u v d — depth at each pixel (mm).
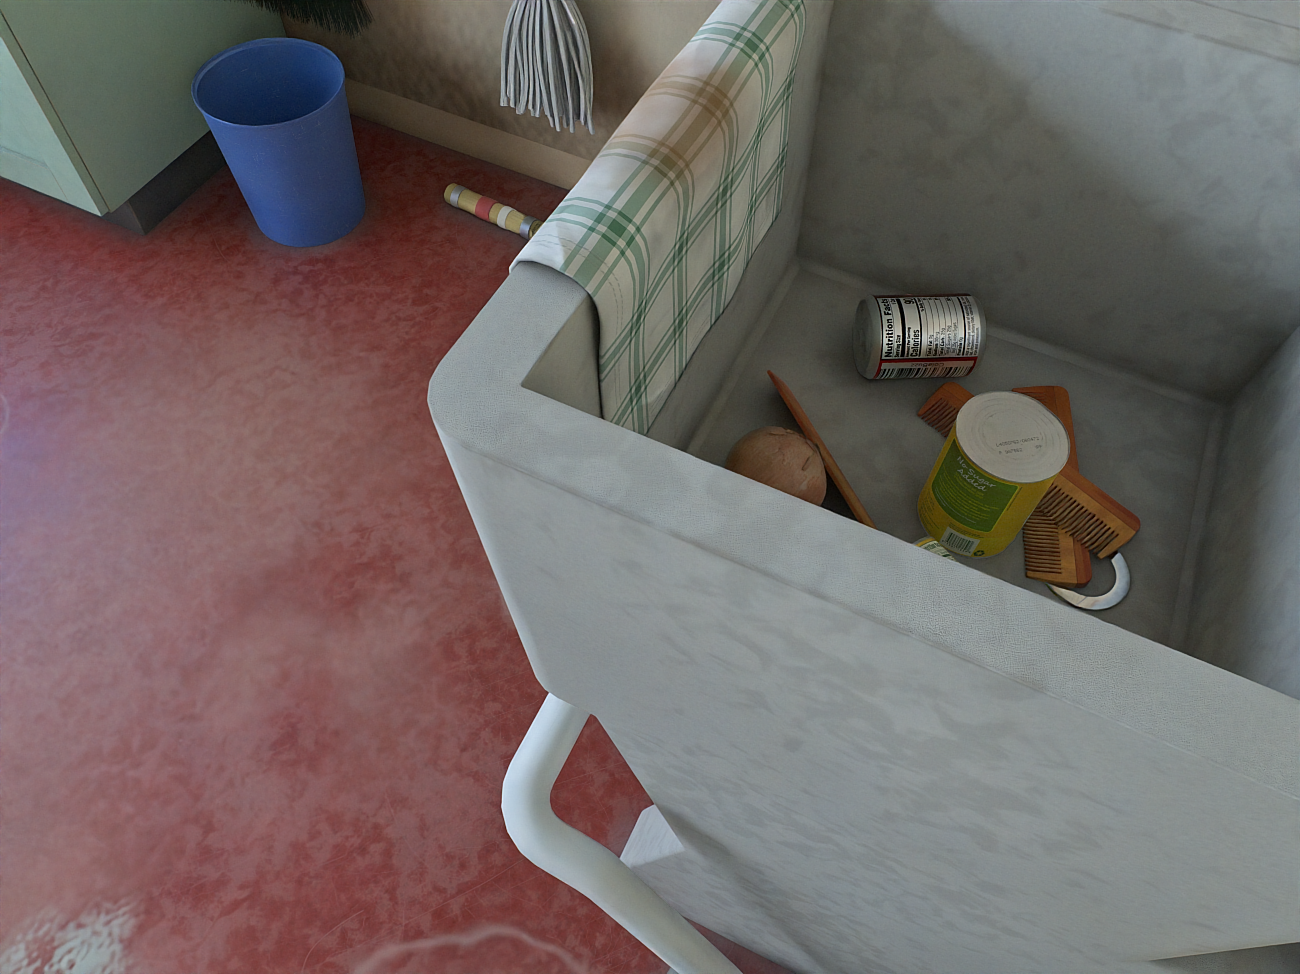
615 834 1201
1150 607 696
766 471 668
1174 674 370
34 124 1505
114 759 1230
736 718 548
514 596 551
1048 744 399
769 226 742
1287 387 695
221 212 1789
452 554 1410
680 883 1020
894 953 861
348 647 1325
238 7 1731
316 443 1510
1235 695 366
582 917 1147
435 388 434
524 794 782
